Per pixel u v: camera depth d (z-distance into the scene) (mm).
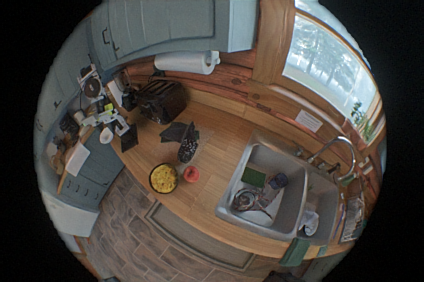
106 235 657
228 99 589
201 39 164
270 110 522
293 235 247
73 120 554
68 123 480
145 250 708
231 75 484
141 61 689
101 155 870
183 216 339
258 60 341
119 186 1182
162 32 154
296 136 492
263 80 399
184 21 121
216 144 526
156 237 852
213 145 523
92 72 148
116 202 1031
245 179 593
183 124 595
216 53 292
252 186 575
